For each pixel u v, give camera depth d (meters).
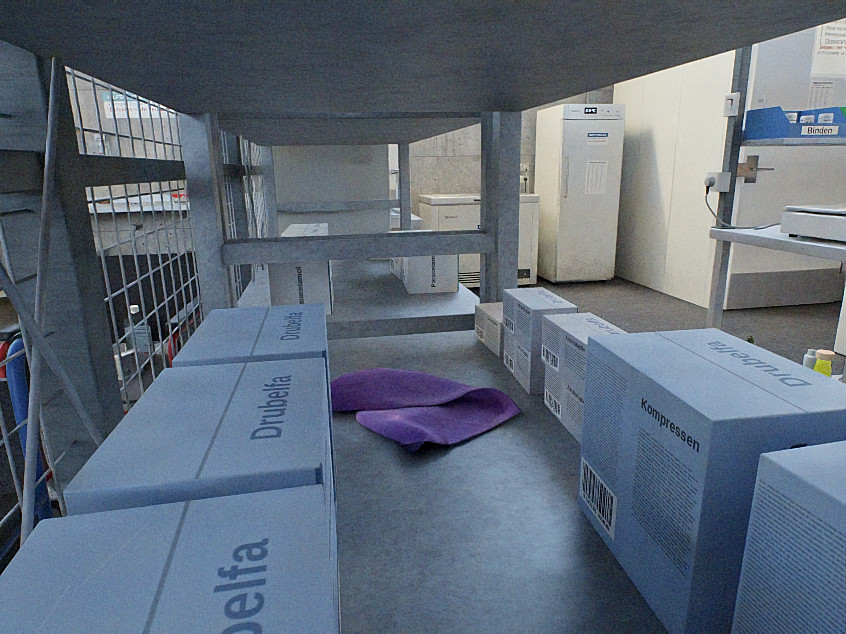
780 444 0.269
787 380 0.305
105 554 0.176
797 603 0.216
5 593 0.160
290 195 1.946
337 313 1.012
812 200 4.278
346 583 0.351
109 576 0.166
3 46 0.407
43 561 0.173
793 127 1.914
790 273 4.410
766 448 0.268
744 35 0.349
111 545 0.180
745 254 4.297
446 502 0.434
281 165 1.915
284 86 0.527
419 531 0.400
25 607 0.155
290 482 0.226
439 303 1.071
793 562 0.217
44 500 0.807
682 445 0.285
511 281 0.885
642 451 0.325
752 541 0.237
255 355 0.366
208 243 0.790
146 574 0.167
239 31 0.316
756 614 0.238
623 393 0.345
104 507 0.216
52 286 0.455
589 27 0.323
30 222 0.440
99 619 0.150
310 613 0.151
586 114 5.009
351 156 1.948
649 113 5.090
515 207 0.855
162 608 0.154
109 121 4.986
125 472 0.224
